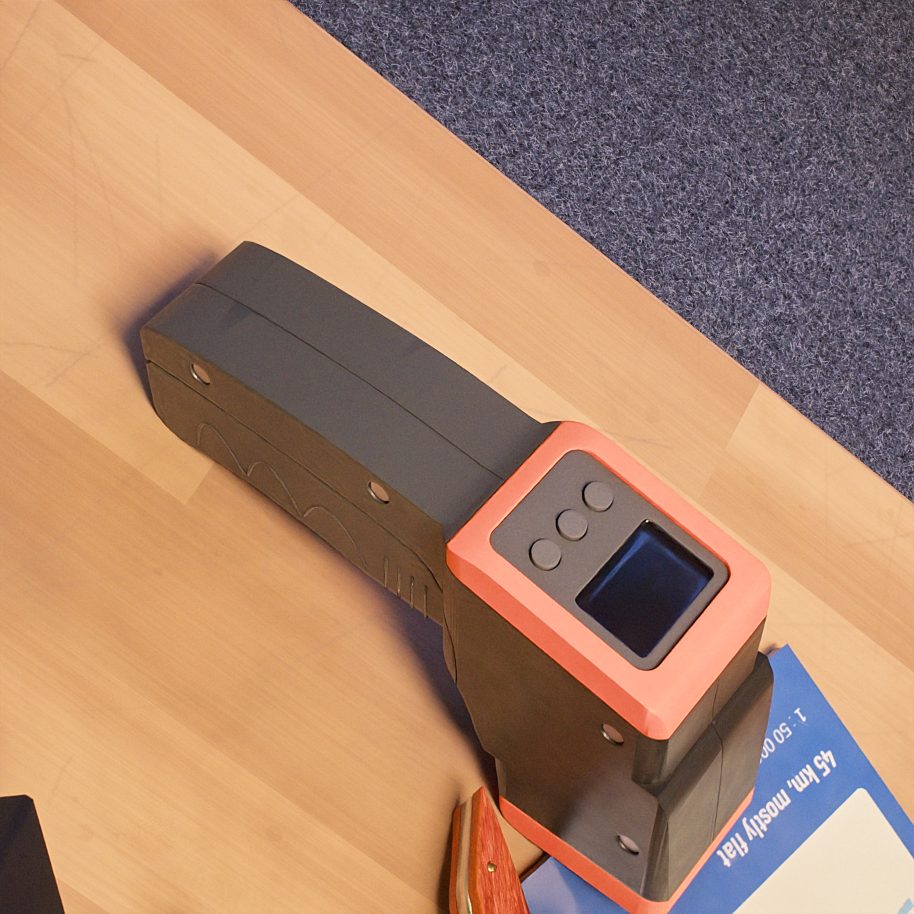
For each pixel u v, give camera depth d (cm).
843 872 45.4
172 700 40.3
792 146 149.5
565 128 140.7
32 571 39.8
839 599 48.3
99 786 39.2
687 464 47.5
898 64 156.8
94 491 40.9
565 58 142.5
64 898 38.3
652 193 142.4
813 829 45.4
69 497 40.6
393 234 45.8
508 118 138.8
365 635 42.6
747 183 146.5
